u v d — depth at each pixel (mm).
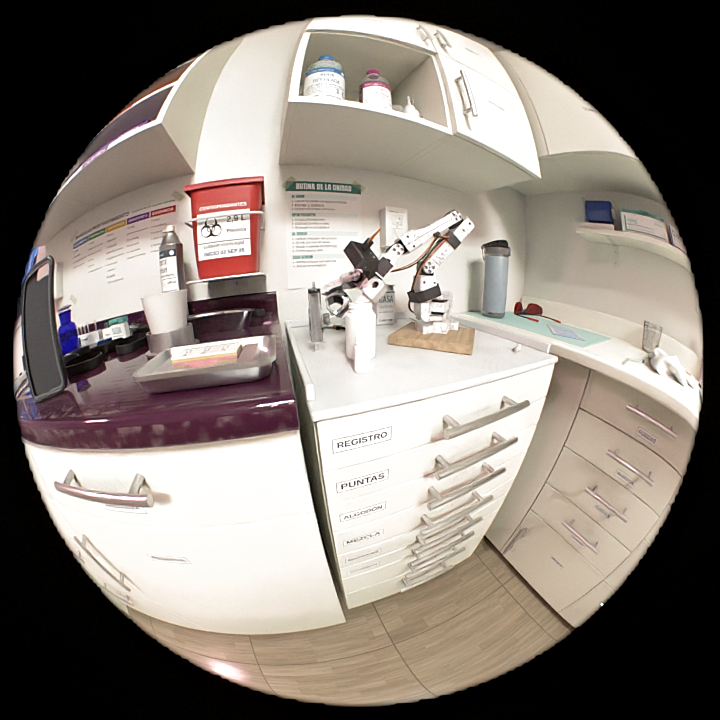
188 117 257
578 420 430
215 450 174
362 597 468
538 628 273
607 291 546
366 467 284
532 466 565
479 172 500
